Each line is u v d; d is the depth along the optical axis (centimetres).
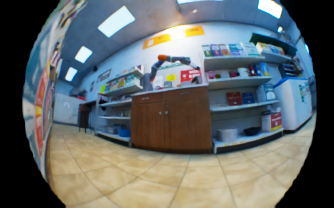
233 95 126.4
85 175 27.5
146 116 124.6
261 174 22.3
